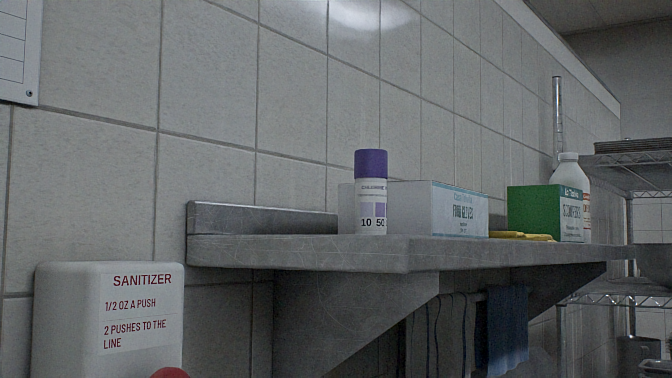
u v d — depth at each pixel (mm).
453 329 1000
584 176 1553
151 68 655
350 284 746
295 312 782
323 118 914
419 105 1179
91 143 592
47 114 557
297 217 829
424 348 900
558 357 1785
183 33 694
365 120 1013
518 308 1263
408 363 855
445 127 1275
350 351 739
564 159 1575
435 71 1245
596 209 2443
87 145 589
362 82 1009
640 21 3868
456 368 1000
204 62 719
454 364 995
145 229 641
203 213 689
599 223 2480
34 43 544
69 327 505
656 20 3867
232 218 727
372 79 1036
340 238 584
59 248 561
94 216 592
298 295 782
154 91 657
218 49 739
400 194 770
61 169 566
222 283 730
